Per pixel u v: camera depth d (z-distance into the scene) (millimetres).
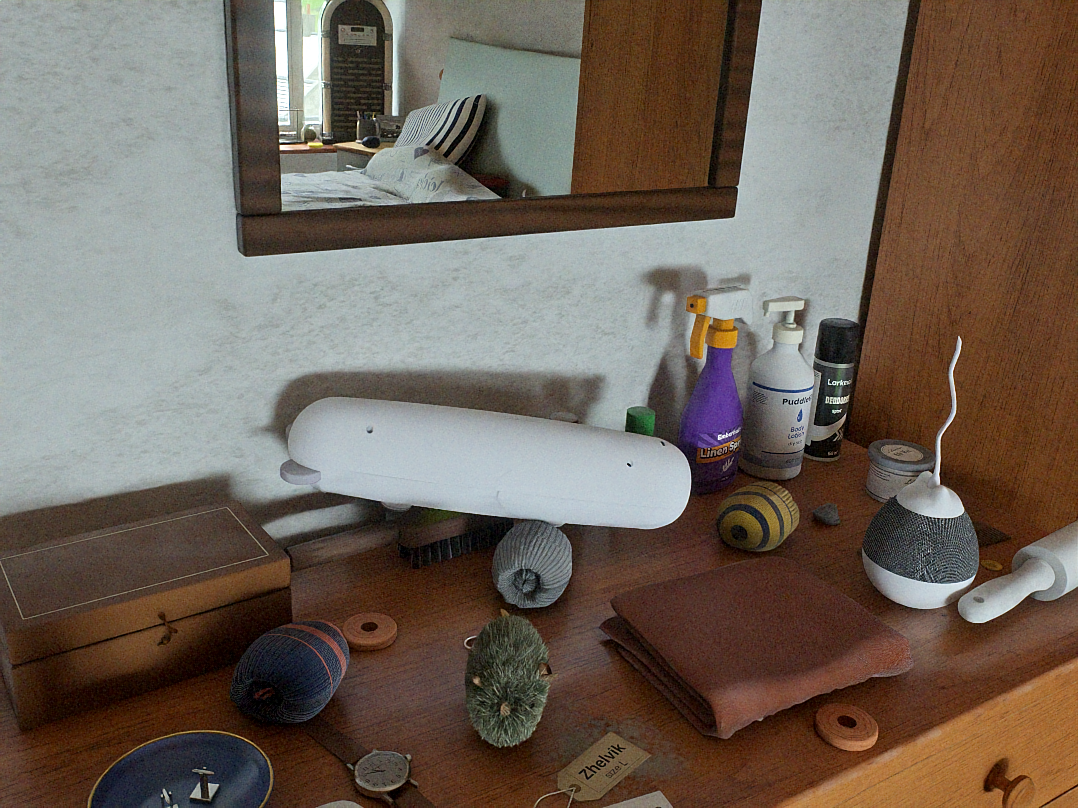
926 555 862
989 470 1186
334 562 936
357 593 889
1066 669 836
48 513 847
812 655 786
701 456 1086
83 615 701
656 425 1193
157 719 722
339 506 996
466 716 740
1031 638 872
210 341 873
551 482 884
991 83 1110
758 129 1127
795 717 757
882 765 721
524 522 907
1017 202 1106
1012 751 867
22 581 735
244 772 659
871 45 1178
